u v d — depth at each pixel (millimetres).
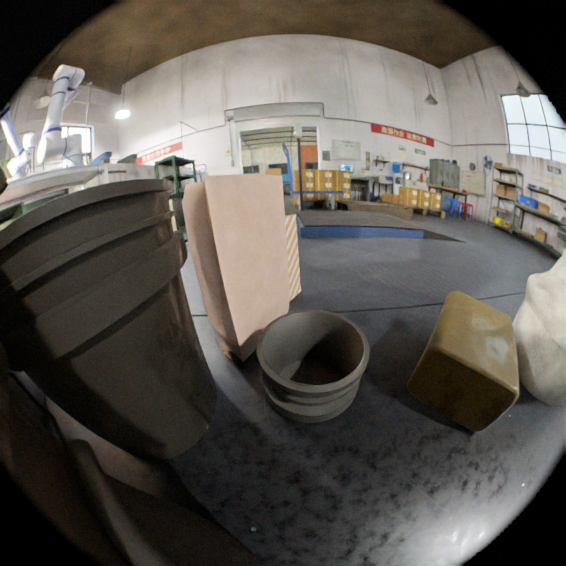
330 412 225
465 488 81
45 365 64
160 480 156
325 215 1664
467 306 272
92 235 84
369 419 245
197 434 222
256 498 154
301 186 2053
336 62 3064
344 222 1318
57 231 60
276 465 199
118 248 106
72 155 533
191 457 201
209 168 5015
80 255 79
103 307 92
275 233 368
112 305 98
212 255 295
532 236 1656
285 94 3835
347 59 2939
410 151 4354
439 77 2428
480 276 629
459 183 4218
